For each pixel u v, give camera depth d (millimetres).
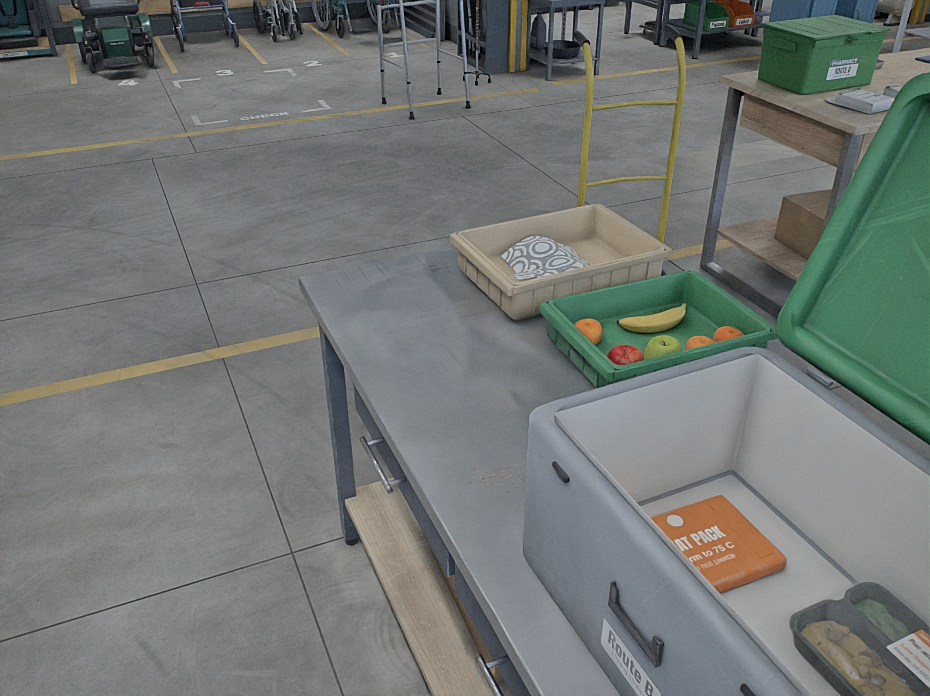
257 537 2489
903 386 1132
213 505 2605
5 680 2081
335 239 4227
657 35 7691
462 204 4600
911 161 1156
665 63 7165
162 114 5991
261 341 3412
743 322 1721
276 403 3054
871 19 6802
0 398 3084
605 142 5456
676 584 888
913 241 1142
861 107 3066
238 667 2110
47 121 5862
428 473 1431
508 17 6718
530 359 1728
